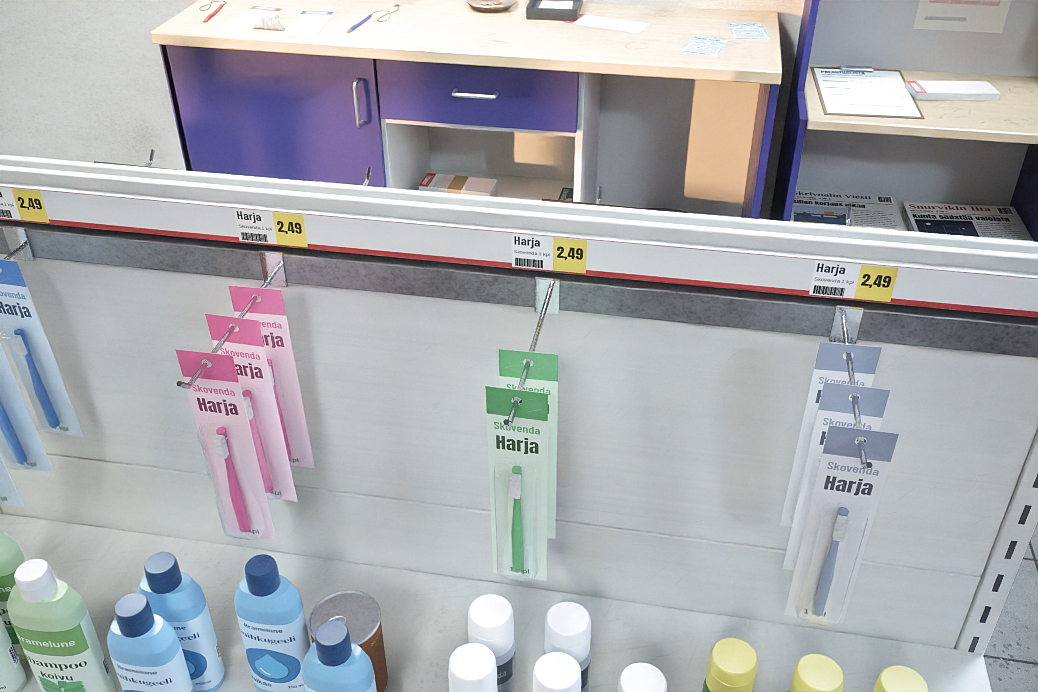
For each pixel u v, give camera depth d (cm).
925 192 276.2
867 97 241.9
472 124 245.8
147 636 95.0
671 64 226.0
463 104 243.2
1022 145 264.3
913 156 271.1
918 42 254.4
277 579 99.3
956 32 251.4
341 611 103.8
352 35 242.6
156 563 98.8
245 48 242.1
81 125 315.4
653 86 273.1
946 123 229.7
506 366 87.3
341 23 250.2
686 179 286.7
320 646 91.0
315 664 92.7
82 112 312.7
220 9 259.5
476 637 96.0
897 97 241.9
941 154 269.4
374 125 250.8
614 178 290.6
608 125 281.8
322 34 243.2
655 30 245.8
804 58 243.5
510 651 98.3
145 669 96.6
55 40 300.3
